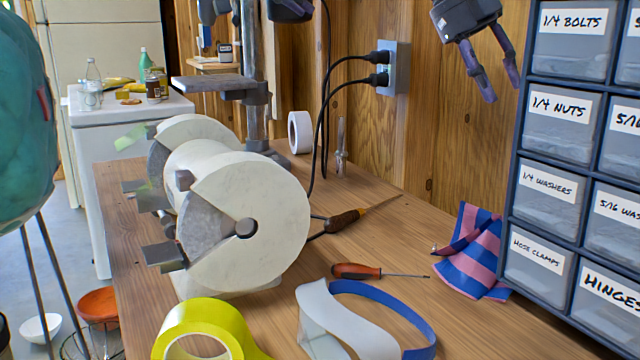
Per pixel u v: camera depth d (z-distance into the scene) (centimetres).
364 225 90.8
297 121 129.8
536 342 58.7
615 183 47.4
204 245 57.7
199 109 287.2
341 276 71.4
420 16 99.0
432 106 107.2
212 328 47.8
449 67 103.0
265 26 165.3
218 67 195.4
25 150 56.5
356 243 83.8
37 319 197.2
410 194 106.0
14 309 215.3
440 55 104.2
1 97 53.0
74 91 263.1
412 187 111.3
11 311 213.8
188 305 50.4
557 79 51.5
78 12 284.6
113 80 268.7
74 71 292.4
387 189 109.0
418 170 110.7
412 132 106.7
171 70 351.1
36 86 61.6
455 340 59.1
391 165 128.5
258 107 119.0
